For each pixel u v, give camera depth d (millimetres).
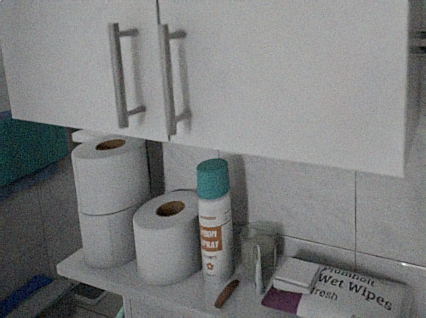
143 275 564
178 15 410
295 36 369
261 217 629
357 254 581
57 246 2110
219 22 394
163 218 572
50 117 506
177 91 428
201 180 536
